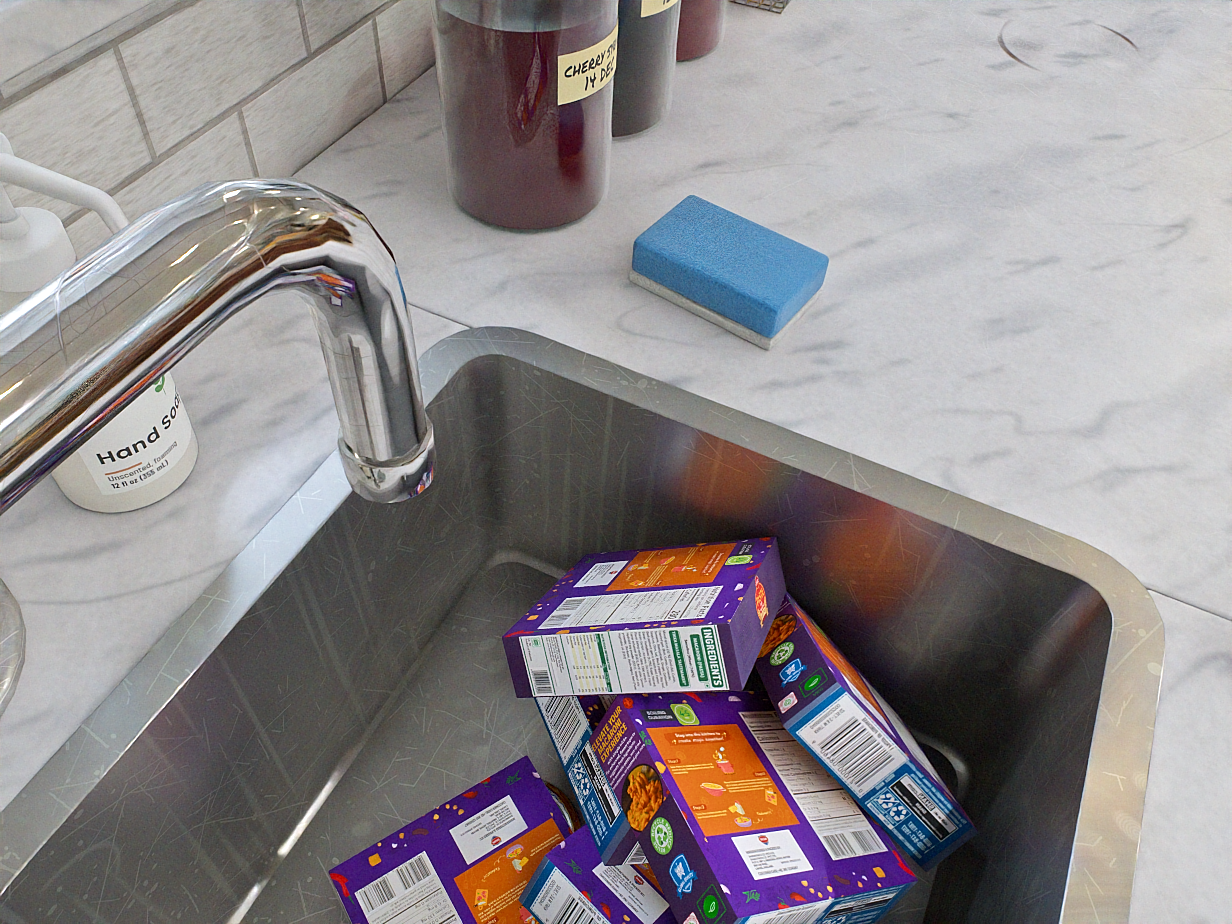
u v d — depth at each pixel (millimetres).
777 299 596
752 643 518
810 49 876
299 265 180
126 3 524
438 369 590
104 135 560
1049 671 558
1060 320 650
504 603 722
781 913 450
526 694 537
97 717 438
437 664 687
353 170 723
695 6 811
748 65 852
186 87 601
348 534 542
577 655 519
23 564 491
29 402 139
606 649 512
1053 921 408
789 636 565
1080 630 527
